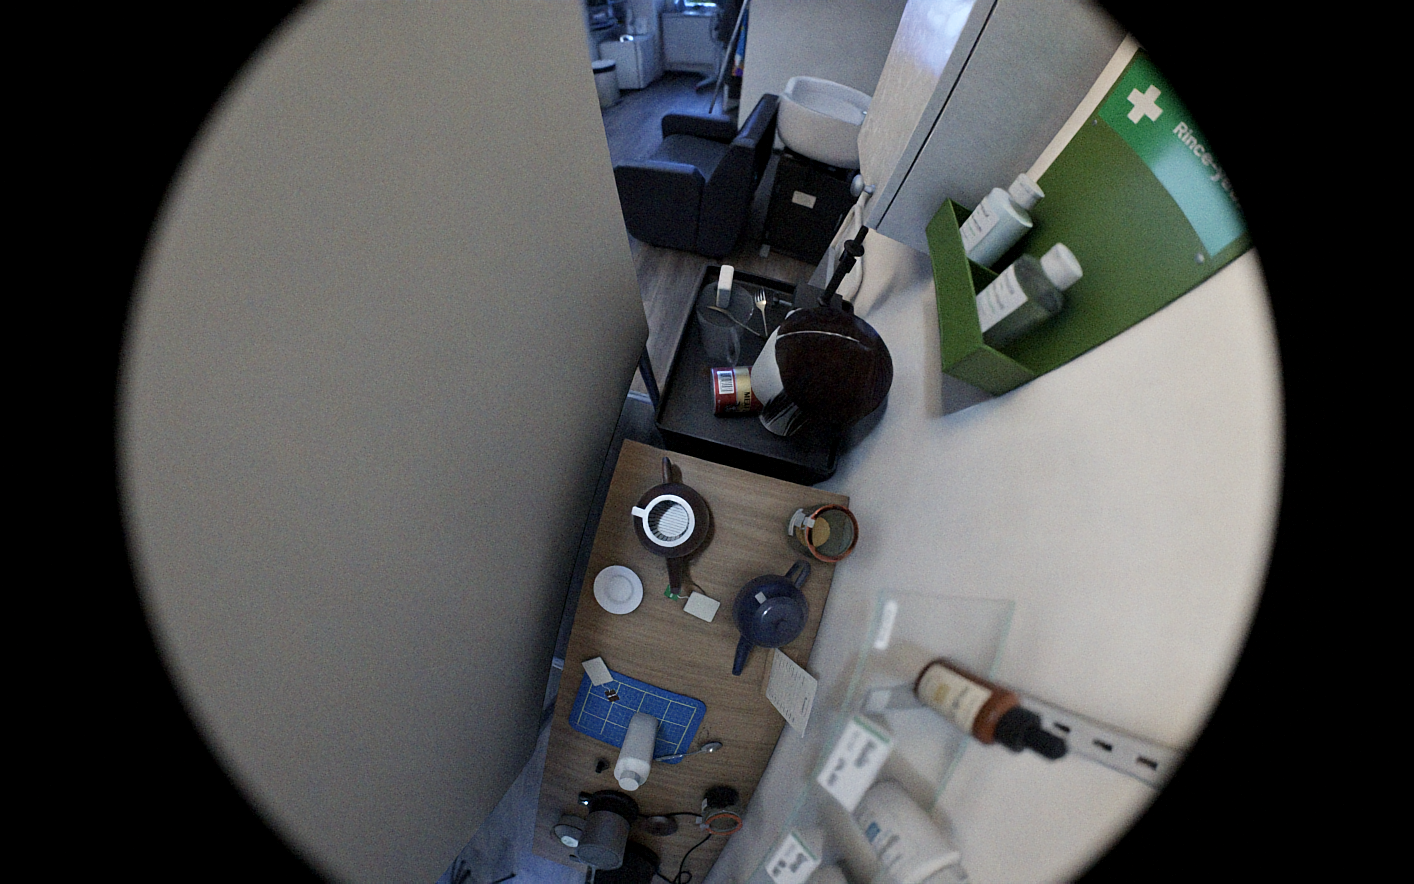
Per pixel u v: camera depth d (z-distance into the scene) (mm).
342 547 147
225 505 55
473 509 318
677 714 488
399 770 150
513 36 122
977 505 265
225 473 56
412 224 151
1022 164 186
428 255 177
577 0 138
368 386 160
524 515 443
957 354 245
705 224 1527
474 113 146
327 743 81
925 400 414
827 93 1046
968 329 231
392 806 113
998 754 111
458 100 126
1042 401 200
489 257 244
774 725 483
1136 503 91
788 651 519
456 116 134
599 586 539
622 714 484
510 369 336
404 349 186
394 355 177
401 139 106
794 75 1412
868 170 383
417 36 61
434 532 256
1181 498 55
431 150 133
